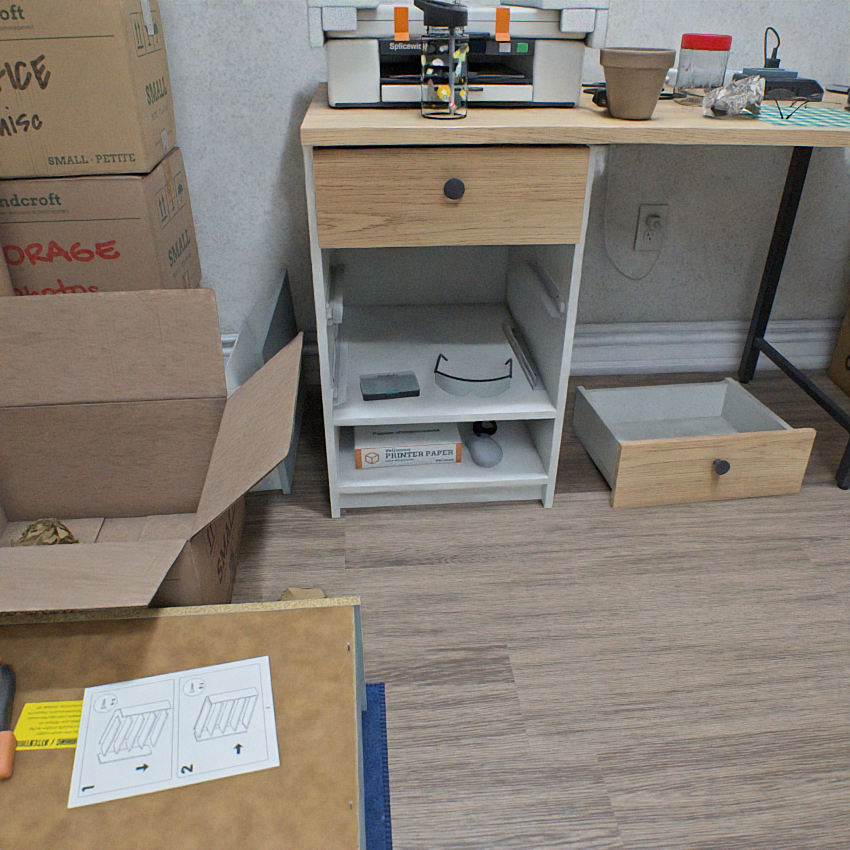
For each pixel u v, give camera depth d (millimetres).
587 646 1150
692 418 1731
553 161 1079
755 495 1485
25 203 1295
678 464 1420
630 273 1834
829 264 1862
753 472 1456
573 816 909
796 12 1532
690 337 1928
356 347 1562
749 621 1194
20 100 1204
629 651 1141
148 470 1363
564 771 963
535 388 1406
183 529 1379
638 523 1415
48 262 1355
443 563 1317
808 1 1522
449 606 1225
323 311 1195
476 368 1480
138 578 834
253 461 984
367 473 1427
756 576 1286
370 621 1195
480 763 974
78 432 1305
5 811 678
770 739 1001
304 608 917
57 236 1331
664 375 1954
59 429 1298
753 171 1716
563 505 1464
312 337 1843
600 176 1697
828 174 1733
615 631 1177
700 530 1397
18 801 688
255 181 1641
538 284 1372
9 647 854
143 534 1366
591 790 939
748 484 1469
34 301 1200
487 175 1082
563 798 930
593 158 1096
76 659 841
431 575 1290
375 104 1155
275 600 1234
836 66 1598
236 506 1322
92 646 859
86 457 1335
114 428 1308
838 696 1062
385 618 1201
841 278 1886
